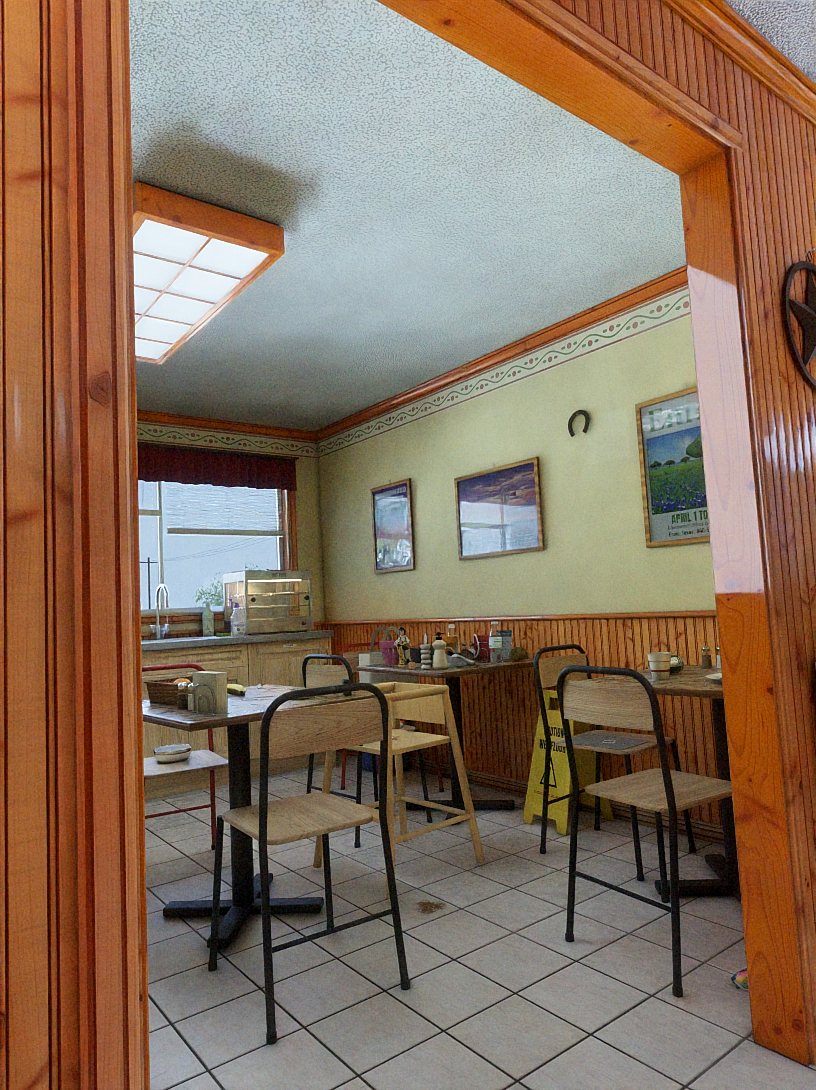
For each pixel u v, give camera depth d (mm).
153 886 2807
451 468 4346
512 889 2596
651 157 1740
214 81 1876
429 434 4518
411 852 3042
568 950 2125
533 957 2094
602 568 3452
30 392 745
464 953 2139
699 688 2240
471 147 2202
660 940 2157
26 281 753
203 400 4627
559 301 3373
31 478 737
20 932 693
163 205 2310
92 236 783
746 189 1750
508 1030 1743
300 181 2330
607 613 3415
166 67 1820
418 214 2562
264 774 1823
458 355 4034
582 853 2926
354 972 2060
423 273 3019
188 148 2138
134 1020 737
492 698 4045
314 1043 1731
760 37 1809
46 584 739
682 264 3058
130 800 755
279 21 1697
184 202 2355
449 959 2107
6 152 753
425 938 2248
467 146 2196
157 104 1949
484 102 2007
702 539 3023
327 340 3711
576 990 1906
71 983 715
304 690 1881
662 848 2417
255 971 2095
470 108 2028
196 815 3782
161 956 2218
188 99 1936
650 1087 1516
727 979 1922
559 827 3191
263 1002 1925
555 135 2165
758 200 1817
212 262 2634
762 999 1637
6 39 764
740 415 1692
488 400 4094
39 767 716
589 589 3512
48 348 760
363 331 3615
